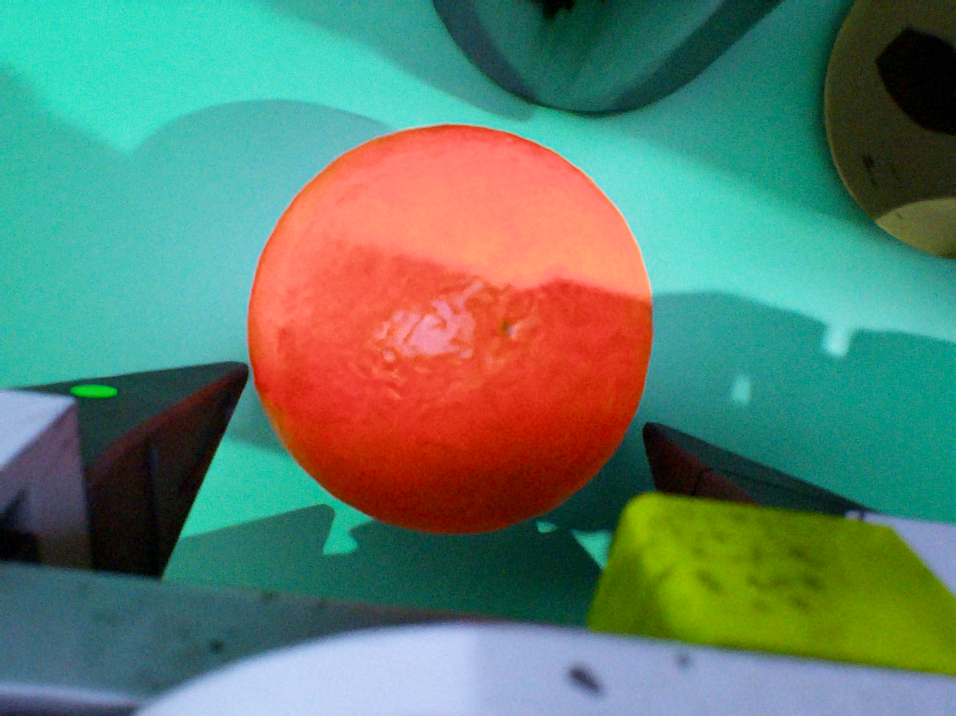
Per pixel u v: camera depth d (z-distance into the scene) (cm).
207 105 15.7
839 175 16.5
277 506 16.9
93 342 16.3
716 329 16.8
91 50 15.5
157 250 16.1
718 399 17.0
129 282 16.1
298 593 17.2
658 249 16.5
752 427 17.2
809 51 16.1
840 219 16.6
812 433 17.3
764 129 16.3
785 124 16.3
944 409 17.3
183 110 15.7
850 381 17.1
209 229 16.1
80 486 6.5
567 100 14.6
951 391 17.3
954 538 7.0
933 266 16.9
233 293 16.3
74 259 16.0
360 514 17.0
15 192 15.8
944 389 17.3
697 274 16.7
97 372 16.4
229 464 16.8
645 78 12.9
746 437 17.2
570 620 17.6
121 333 16.3
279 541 17.0
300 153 15.9
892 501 17.6
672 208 16.4
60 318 16.2
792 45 16.1
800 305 16.8
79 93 15.6
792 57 16.1
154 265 16.1
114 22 15.4
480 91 15.9
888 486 17.5
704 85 16.1
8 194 15.8
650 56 11.5
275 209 16.1
